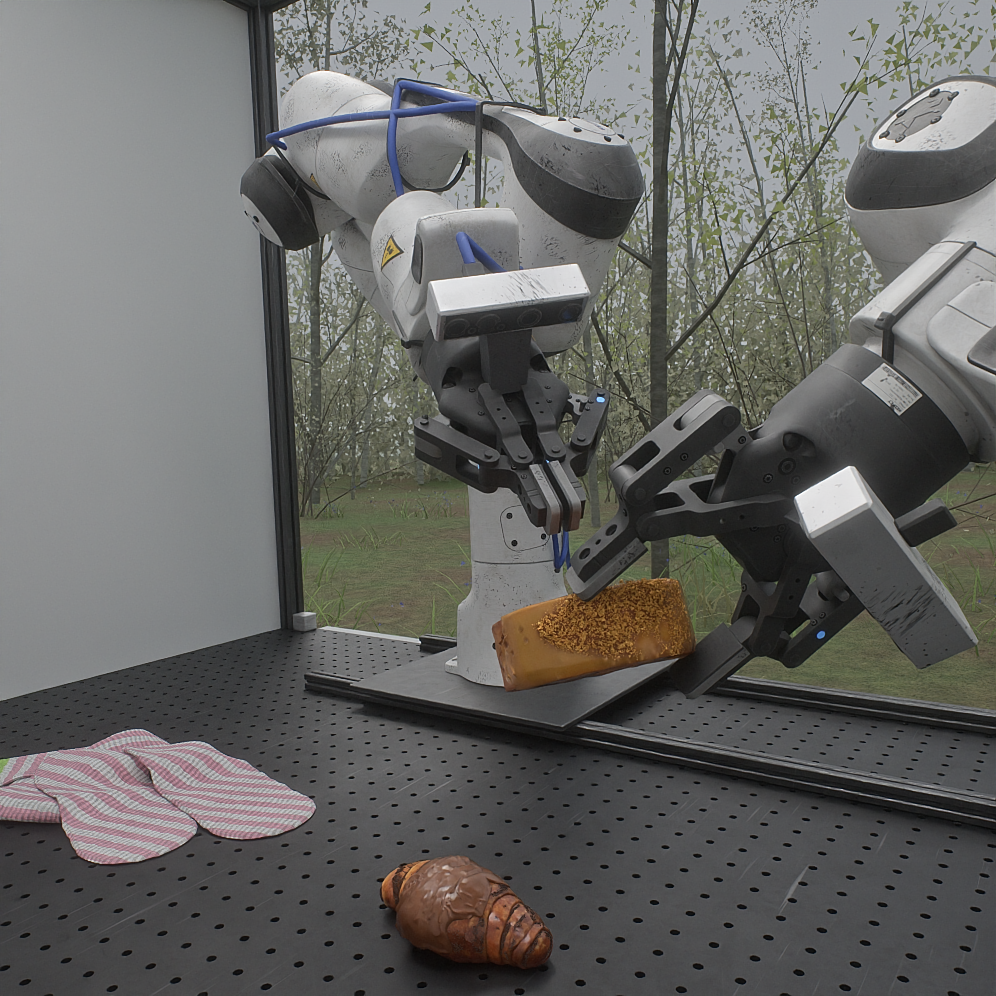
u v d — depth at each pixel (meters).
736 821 0.687
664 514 0.371
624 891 0.589
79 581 1.176
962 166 0.377
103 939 0.554
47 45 1.131
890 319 0.353
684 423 0.369
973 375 0.323
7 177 1.092
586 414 0.516
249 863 0.647
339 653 1.278
